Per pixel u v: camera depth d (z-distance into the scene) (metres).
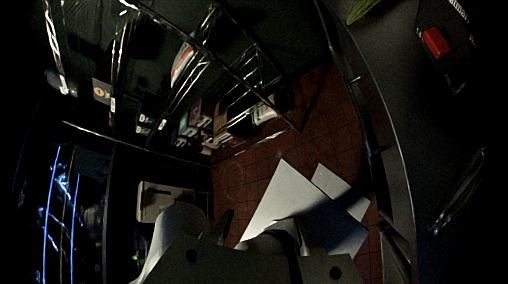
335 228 0.315
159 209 1.214
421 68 0.122
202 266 0.059
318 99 1.093
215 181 1.826
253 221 0.509
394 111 0.156
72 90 0.505
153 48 0.858
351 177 0.806
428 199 0.098
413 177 0.121
